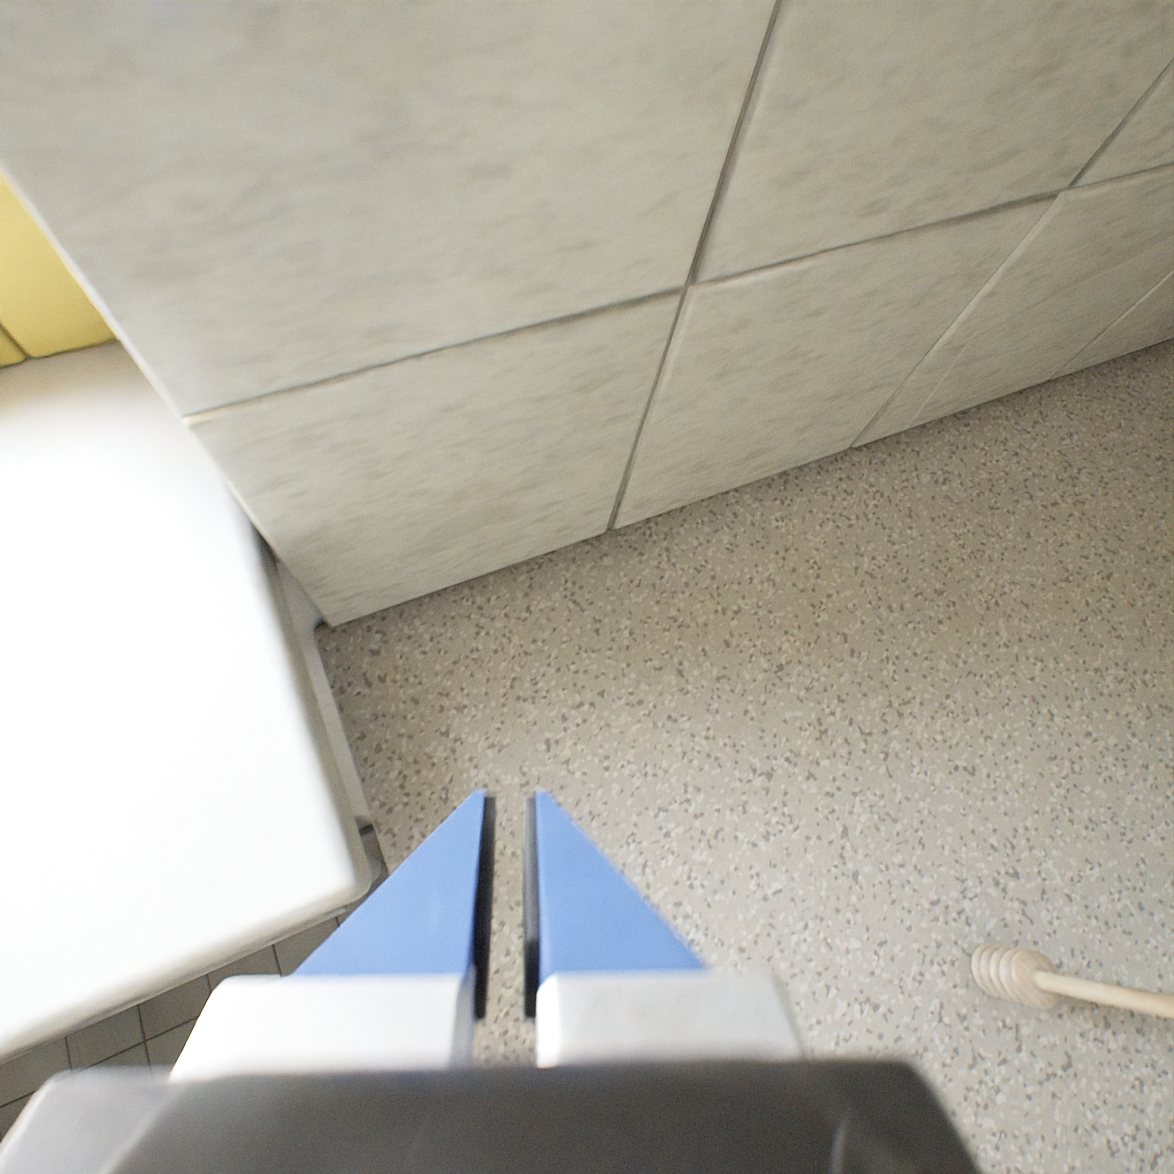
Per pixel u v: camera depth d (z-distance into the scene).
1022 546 0.354
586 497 0.283
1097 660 0.333
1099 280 0.296
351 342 0.156
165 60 0.096
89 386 0.230
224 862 0.181
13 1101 0.933
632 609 0.318
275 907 0.178
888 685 0.317
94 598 0.203
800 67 0.139
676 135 0.142
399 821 0.273
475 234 0.144
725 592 0.326
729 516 0.342
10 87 0.092
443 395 0.187
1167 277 0.326
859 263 0.211
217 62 0.099
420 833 0.272
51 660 0.195
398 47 0.106
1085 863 0.295
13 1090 0.936
